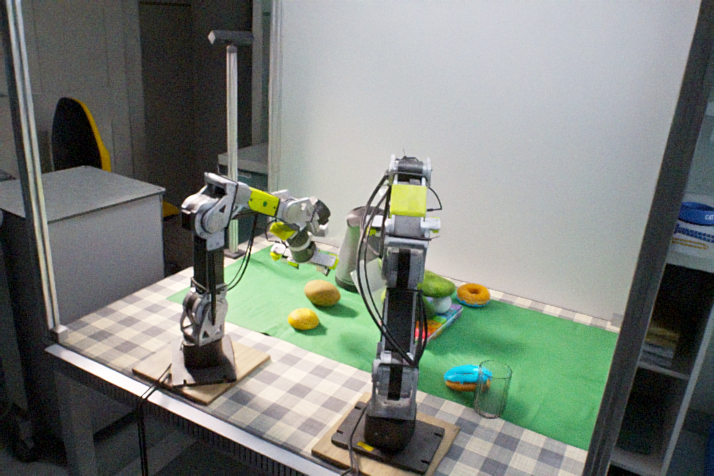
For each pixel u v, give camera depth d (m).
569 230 1.602
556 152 1.560
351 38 1.744
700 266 1.674
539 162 1.588
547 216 1.620
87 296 1.845
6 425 2.136
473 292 1.686
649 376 2.371
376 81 1.746
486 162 1.658
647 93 1.419
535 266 1.676
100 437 2.116
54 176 2.043
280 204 1.276
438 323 1.475
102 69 3.132
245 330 1.444
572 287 1.643
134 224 1.933
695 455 2.239
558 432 1.162
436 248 1.809
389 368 1.029
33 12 2.735
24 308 1.843
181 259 3.594
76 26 2.945
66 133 2.642
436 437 1.096
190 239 3.898
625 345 0.727
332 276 1.764
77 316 1.831
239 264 1.798
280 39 1.846
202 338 1.225
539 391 1.288
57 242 1.712
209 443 1.125
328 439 1.084
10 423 1.965
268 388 1.234
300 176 1.973
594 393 1.294
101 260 1.857
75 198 1.844
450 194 1.737
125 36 3.233
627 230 1.531
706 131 2.054
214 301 1.194
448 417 1.185
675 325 1.899
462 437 1.132
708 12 0.590
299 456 1.060
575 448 1.123
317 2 1.763
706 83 0.608
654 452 2.063
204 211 1.144
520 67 1.542
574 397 1.275
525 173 1.615
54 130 2.721
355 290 1.668
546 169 1.585
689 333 2.092
